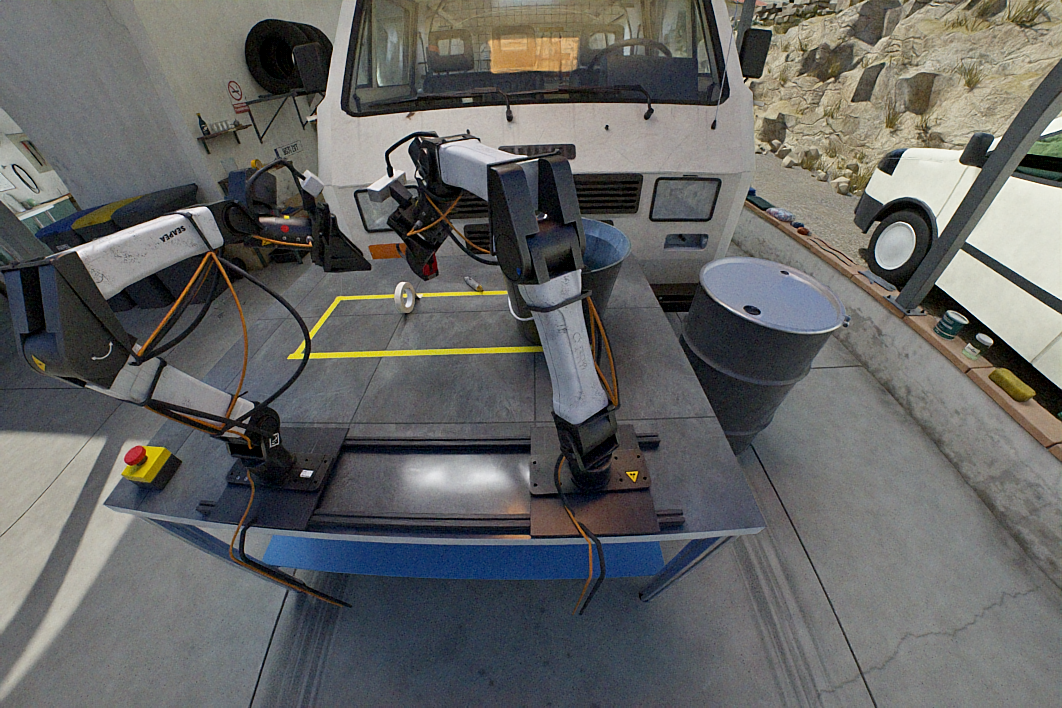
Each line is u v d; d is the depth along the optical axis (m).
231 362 0.805
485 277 1.090
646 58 1.190
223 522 0.496
